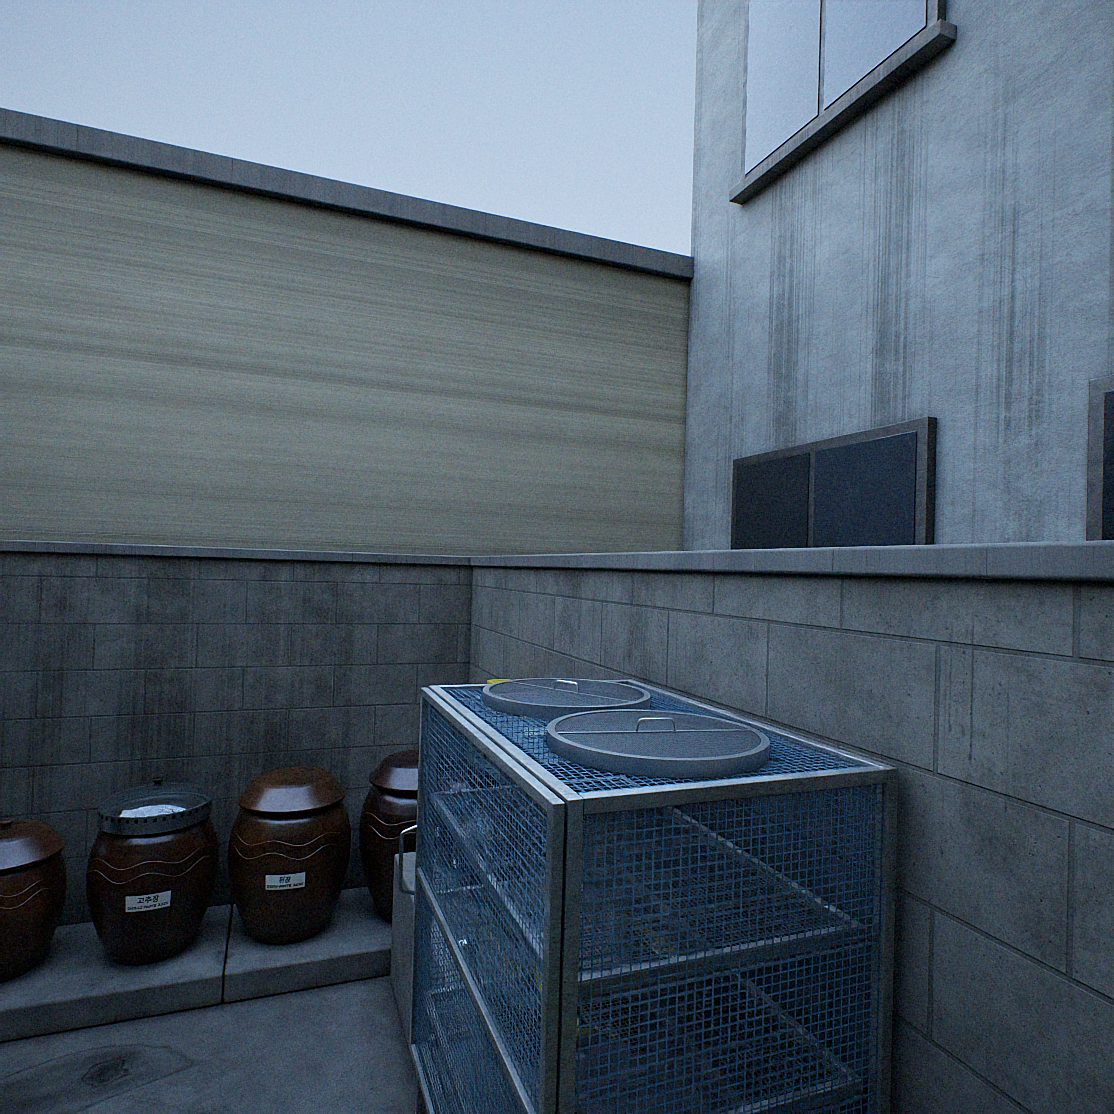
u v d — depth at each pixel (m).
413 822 3.032
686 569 1.722
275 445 3.730
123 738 3.113
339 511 3.845
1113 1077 0.843
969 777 1.029
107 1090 2.257
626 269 4.473
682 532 4.615
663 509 4.565
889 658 1.169
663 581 1.860
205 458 3.610
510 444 4.195
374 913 3.210
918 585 1.121
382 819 3.057
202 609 3.226
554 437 4.295
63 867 2.780
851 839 1.189
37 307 3.354
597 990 0.936
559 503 4.306
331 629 3.427
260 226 3.705
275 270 3.731
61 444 3.387
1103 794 0.863
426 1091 1.561
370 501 3.904
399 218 3.919
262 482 3.706
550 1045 0.906
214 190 3.627
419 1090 1.721
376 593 3.504
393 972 2.815
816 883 1.307
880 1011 1.105
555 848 0.909
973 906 1.016
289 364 3.755
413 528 3.988
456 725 1.395
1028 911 0.943
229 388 3.651
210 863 2.875
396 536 3.954
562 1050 0.909
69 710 3.040
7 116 3.272
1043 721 0.933
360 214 3.885
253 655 3.302
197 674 3.218
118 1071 2.342
